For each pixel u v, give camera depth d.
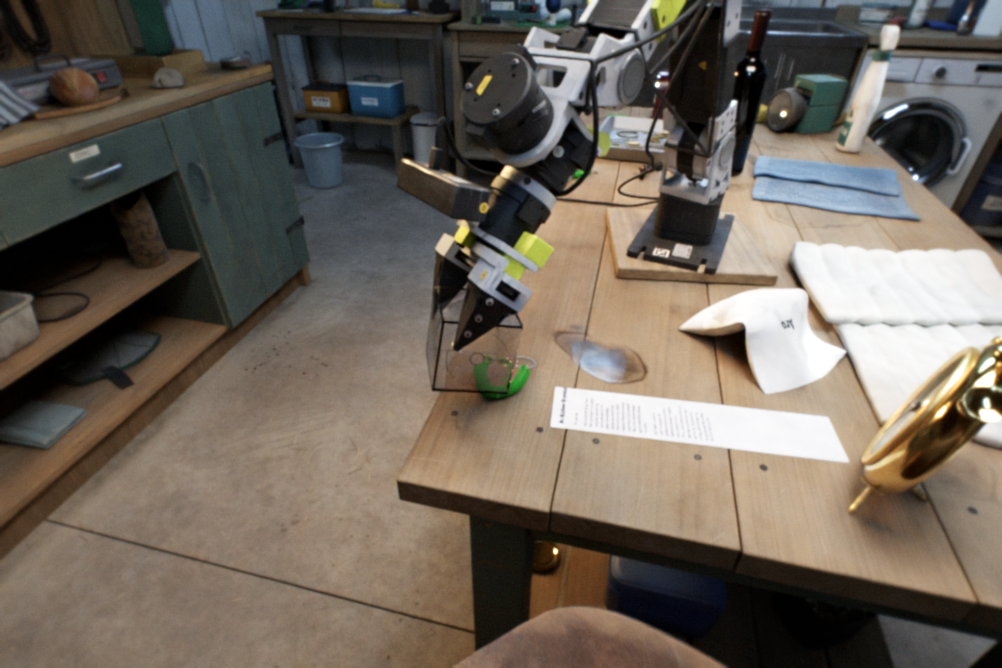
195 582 1.228
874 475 0.421
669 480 0.478
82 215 1.725
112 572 1.247
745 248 0.814
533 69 0.423
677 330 0.668
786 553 0.421
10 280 1.544
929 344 0.626
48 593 1.205
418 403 1.718
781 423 0.537
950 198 2.553
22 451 1.388
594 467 0.490
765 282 0.754
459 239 0.493
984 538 0.433
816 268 0.752
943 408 0.376
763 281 0.754
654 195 1.039
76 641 1.122
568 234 0.894
